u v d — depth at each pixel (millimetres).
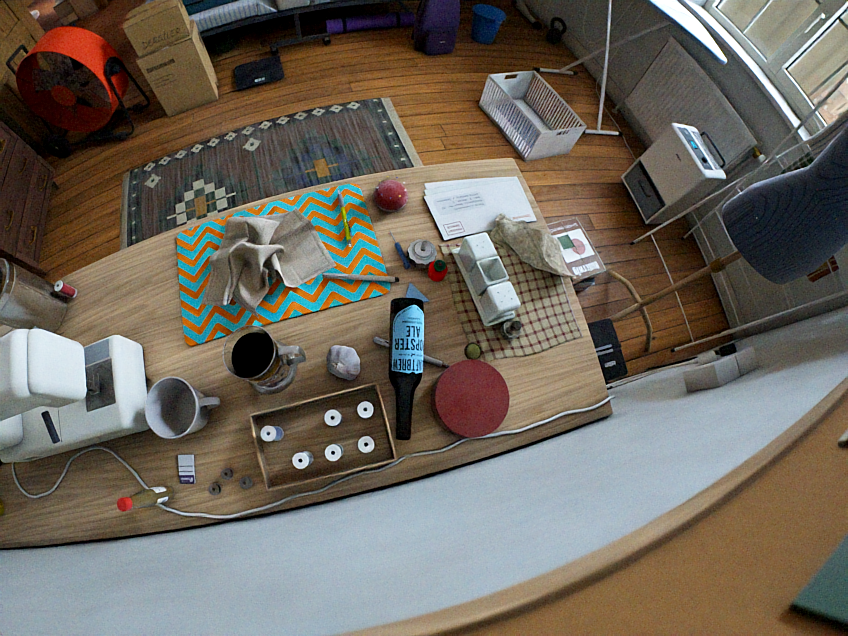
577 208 1474
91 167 1520
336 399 575
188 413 569
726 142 981
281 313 597
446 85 1590
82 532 539
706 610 68
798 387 234
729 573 76
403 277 612
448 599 163
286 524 457
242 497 556
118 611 206
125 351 521
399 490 519
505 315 583
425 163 1494
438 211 628
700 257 1458
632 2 1041
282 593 219
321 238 618
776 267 527
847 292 528
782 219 440
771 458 121
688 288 1426
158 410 526
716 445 218
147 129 1552
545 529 213
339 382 584
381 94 1570
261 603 206
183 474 556
